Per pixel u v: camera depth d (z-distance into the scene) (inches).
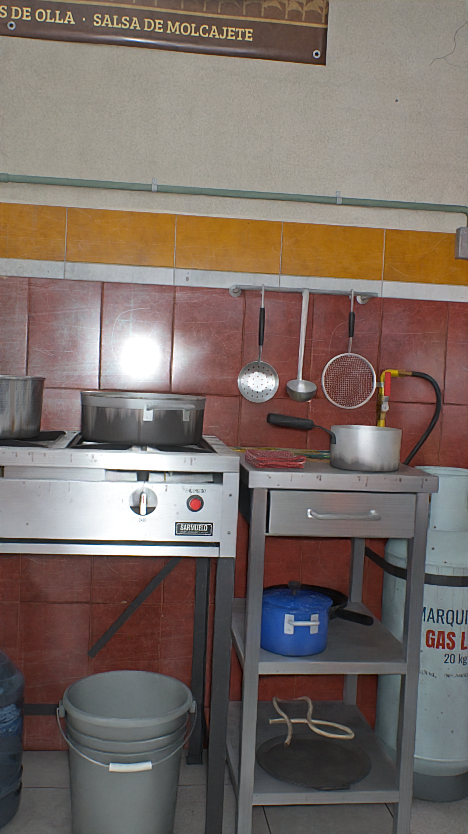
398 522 71.62
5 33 87.89
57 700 92.54
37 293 89.68
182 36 90.07
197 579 91.41
